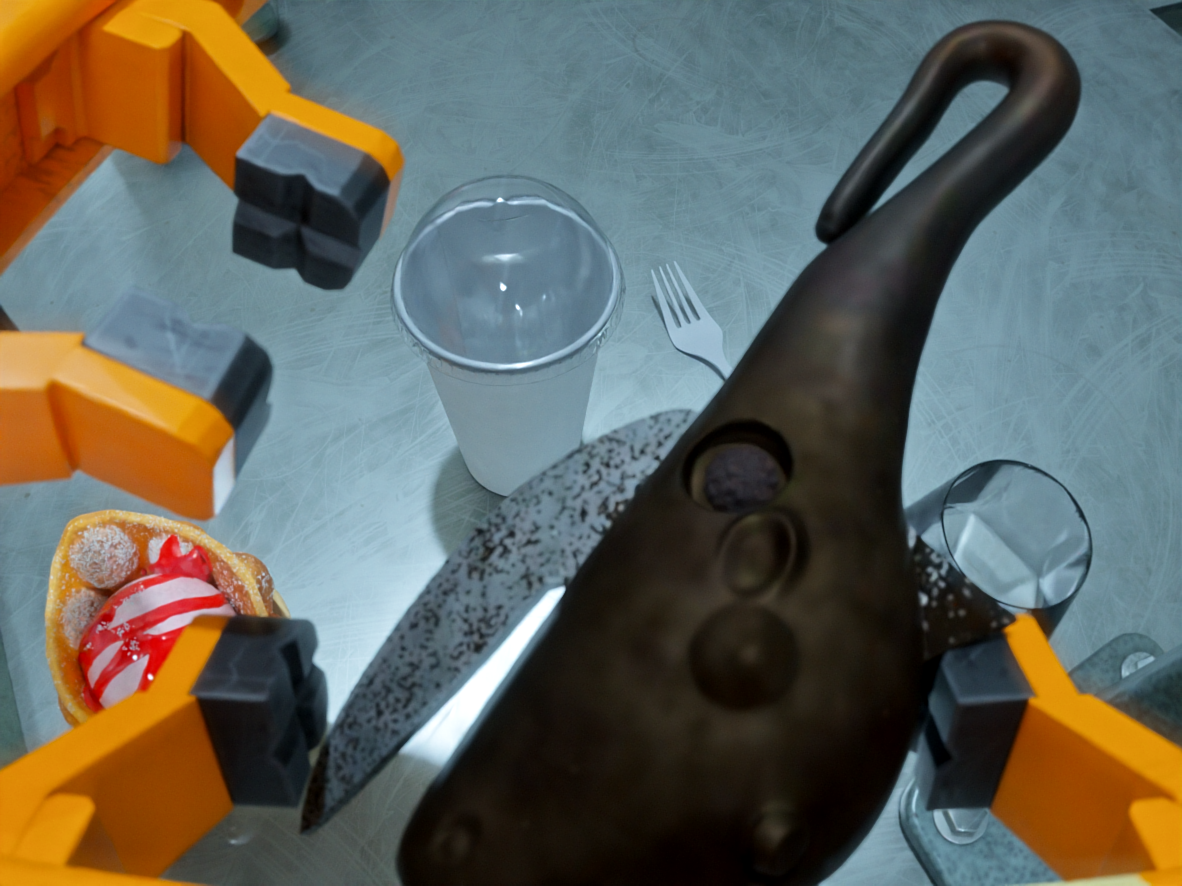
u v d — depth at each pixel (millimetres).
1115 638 419
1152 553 455
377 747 113
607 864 88
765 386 111
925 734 102
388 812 385
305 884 368
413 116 611
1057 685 93
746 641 90
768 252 554
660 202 573
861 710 90
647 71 641
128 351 87
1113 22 717
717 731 89
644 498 108
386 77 633
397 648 119
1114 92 660
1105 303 544
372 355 508
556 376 363
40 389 81
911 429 491
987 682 94
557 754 93
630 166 589
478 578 120
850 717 89
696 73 642
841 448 105
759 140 606
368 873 372
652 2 688
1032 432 492
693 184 582
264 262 119
